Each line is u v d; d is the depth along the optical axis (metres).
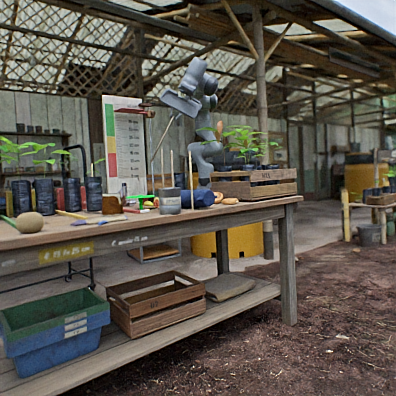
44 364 1.291
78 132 4.780
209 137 2.127
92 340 1.410
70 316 1.323
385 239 3.865
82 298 1.619
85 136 4.846
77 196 1.690
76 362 1.350
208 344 1.800
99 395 1.423
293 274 1.977
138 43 5.416
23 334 1.210
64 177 2.987
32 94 4.389
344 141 9.863
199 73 1.543
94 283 2.684
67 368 1.304
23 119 4.318
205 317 1.702
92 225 1.187
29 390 1.178
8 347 1.180
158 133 5.659
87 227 1.145
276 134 7.690
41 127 4.322
